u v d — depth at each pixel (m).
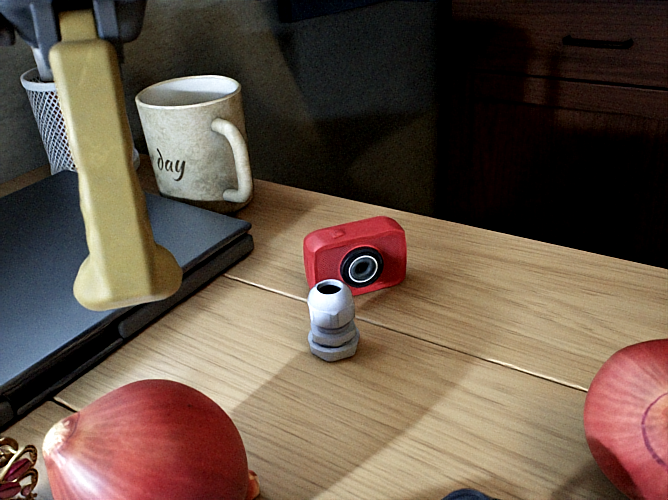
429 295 0.418
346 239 0.399
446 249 0.465
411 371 0.358
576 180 1.365
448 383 0.348
